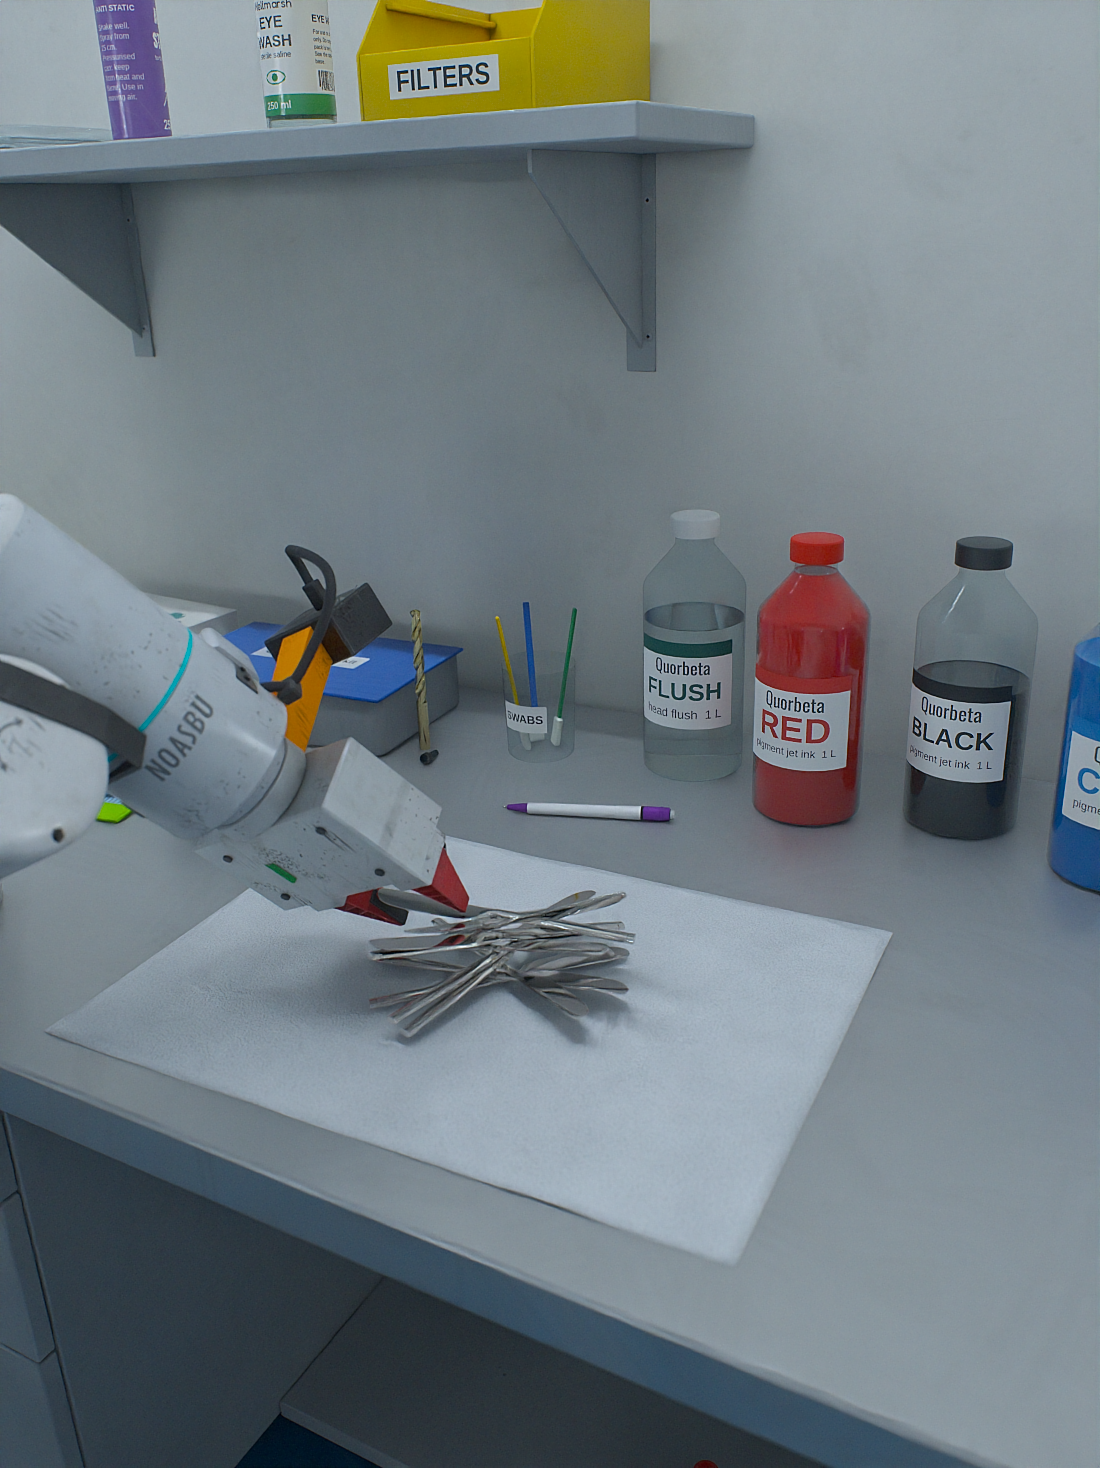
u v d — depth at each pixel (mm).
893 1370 533
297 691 729
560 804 1027
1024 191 936
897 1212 615
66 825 592
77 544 656
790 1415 534
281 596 1428
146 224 1341
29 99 1360
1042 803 1023
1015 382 984
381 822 728
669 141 884
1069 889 895
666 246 1080
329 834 720
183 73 1255
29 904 924
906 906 881
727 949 836
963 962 814
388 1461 1202
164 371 1399
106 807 1065
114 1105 710
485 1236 610
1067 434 978
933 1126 672
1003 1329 550
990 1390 522
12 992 818
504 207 1139
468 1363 1295
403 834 738
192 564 1478
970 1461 496
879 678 1119
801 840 977
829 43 966
